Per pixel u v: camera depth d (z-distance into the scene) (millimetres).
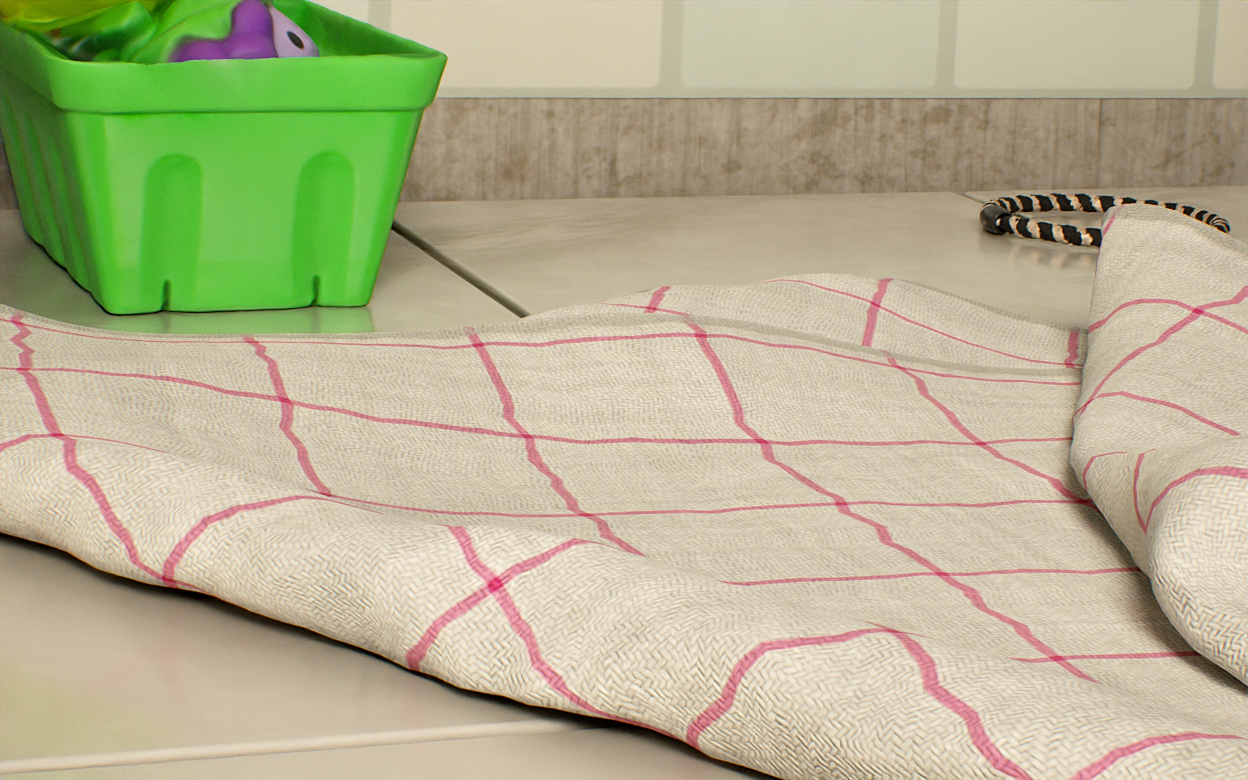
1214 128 808
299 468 429
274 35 575
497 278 623
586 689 337
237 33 569
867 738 311
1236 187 785
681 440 469
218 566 375
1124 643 376
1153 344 481
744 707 324
